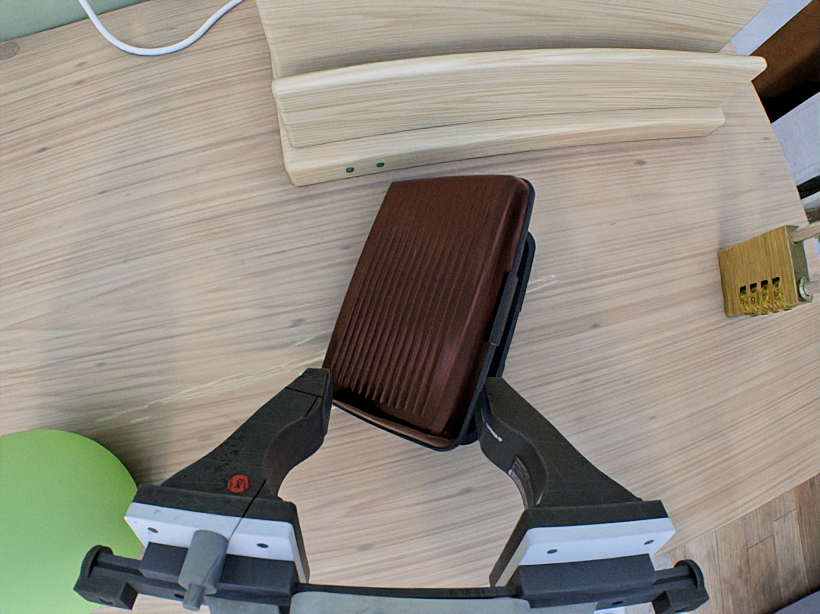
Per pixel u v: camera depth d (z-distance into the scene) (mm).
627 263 219
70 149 204
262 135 214
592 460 200
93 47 216
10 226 194
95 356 188
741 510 202
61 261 194
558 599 99
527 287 212
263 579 93
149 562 91
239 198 207
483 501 193
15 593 92
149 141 208
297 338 198
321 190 211
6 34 213
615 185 226
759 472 206
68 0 207
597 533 98
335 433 193
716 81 187
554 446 135
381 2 146
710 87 193
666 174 231
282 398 145
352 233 209
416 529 188
